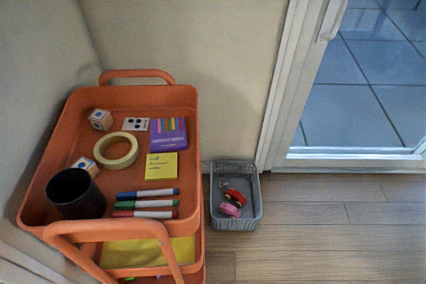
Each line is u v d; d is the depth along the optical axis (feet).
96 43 2.892
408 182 4.829
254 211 4.385
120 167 2.126
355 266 3.895
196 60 3.064
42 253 2.064
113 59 3.046
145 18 2.685
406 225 4.311
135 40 2.868
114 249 2.661
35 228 1.549
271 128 3.928
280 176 4.844
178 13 2.649
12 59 1.738
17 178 1.792
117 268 2.551
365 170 4.934
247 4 2.586
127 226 1.442
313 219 4.338
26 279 1.846
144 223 1.461
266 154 4.422
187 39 2.864
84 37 2.700
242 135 4.089
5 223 1.692
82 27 2.657
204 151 4.393
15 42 1.763
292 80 3.340
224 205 4.317
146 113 2.551
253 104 3.596
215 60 3.066
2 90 1.658
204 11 2.635
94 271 2.056
